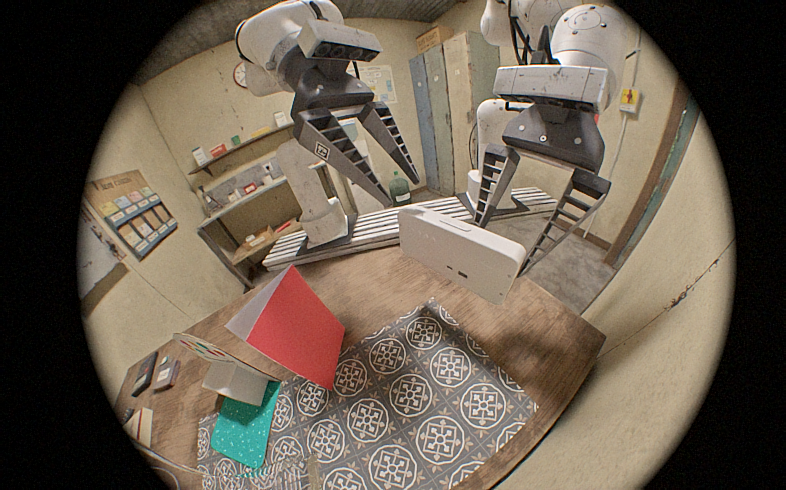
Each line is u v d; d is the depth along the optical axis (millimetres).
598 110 69
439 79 1379
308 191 410
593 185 105
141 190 545
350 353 288
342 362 277
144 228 553
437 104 1604
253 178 1449
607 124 770
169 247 746
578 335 227
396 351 281
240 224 1592
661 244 190
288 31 97
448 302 336
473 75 1126
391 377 249
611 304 331
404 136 2080
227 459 141
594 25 52
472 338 275
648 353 99
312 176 403
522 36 140
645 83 405
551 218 139
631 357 125
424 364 257
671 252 143
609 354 185
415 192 2621
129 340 317
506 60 1085
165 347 318
